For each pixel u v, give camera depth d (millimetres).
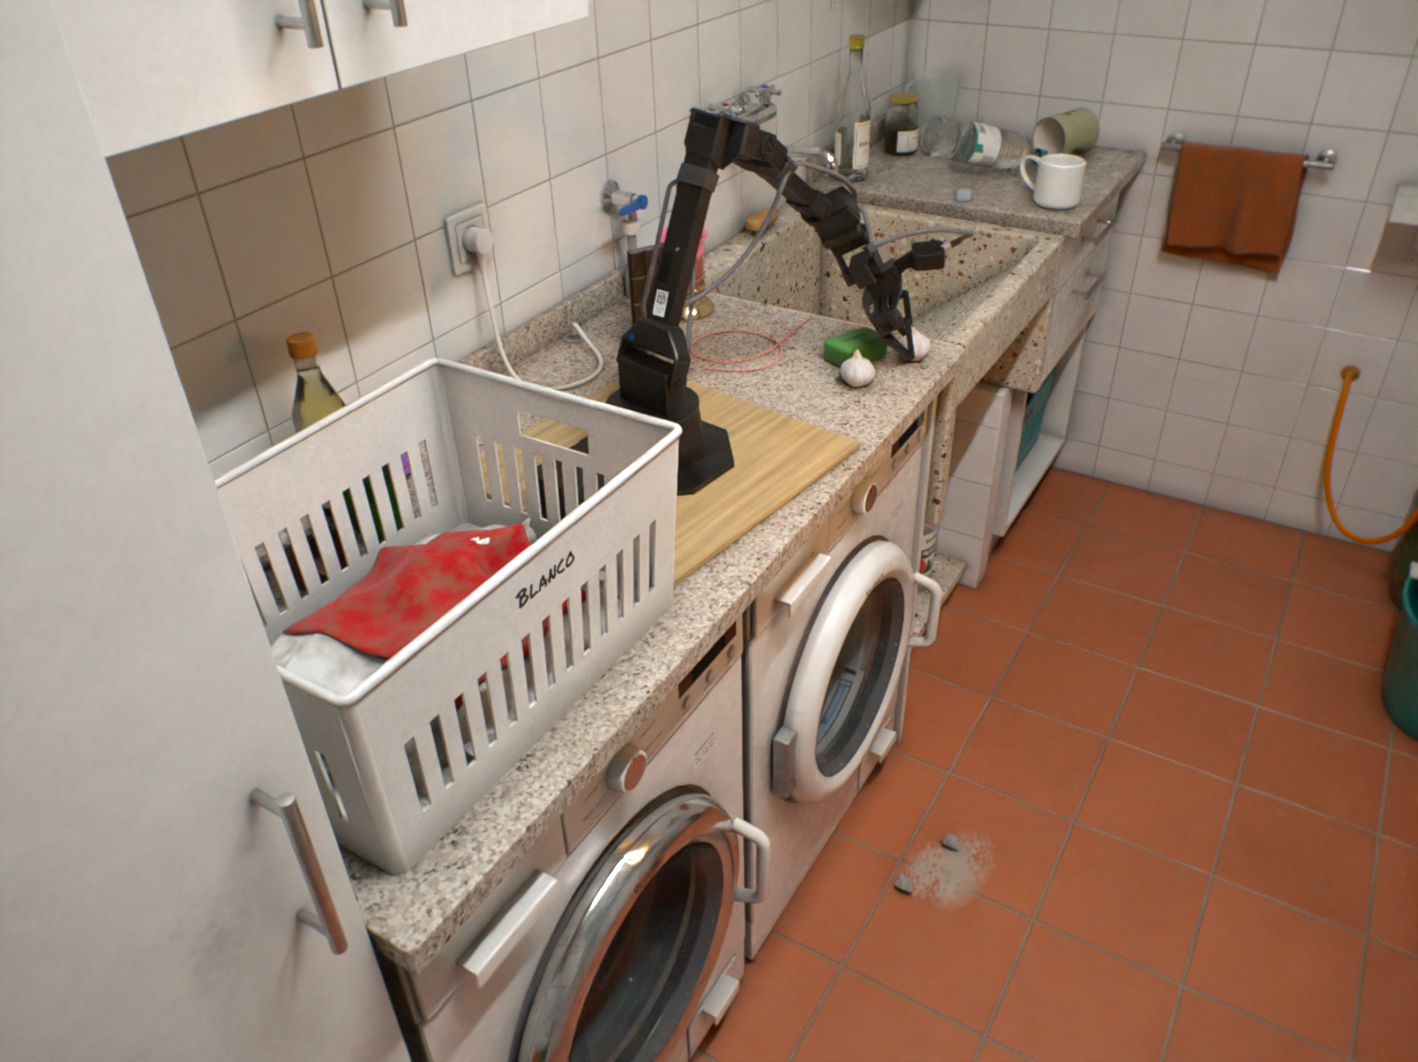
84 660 589
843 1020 1760
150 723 637
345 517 1190
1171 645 2483
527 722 1025
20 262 504
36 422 531
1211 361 2744
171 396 590
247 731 704
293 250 1326
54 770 592
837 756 1840
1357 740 2229
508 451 1256
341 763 849
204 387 1272
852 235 1553
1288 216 2432
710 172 1303
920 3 2676
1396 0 2193
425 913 895
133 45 767
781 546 1305
